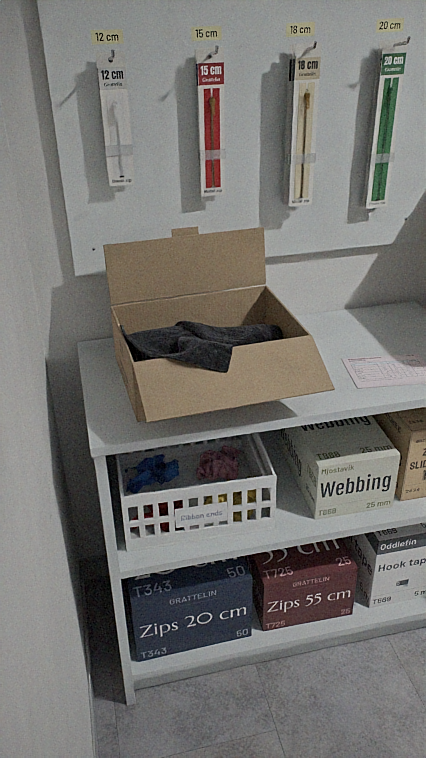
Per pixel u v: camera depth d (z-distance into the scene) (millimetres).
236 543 1251
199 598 1321
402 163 1293
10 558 521
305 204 1241
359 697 1394
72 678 978
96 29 1064
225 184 1234
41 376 1170
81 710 1079
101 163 1166
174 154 1186
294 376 1053
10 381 682
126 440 1051
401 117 1247
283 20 1119
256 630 1430
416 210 1350
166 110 1147
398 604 1483
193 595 1312
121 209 1213
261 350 1076
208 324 1289
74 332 1335
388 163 1254
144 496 1177
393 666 1454
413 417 1293
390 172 1265
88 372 1232
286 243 1321
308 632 1424
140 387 1012
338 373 1214
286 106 1189
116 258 1191
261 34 1122
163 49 1099
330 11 1129
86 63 1084
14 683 466
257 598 1439
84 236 1223
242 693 1405
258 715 1364
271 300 1263
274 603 1389
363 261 1404
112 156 1134
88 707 1274
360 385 1175
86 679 1324
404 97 1230
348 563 1400
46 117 1129
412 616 1460
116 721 1359
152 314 1245
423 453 1289
